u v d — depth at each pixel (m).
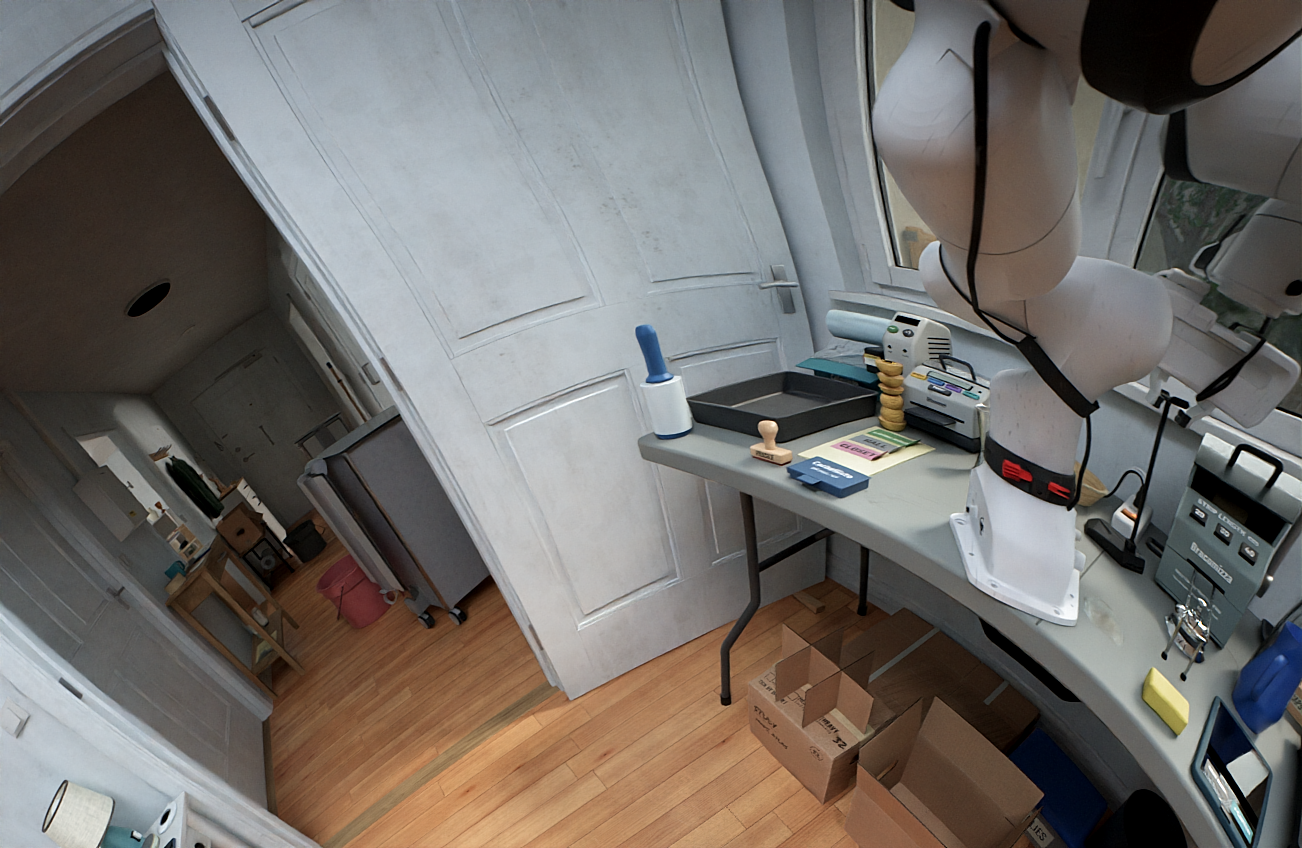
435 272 0.455
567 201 0.343
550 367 0.698
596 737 1.410
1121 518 0.262
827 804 1.087
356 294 0.445
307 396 3.296
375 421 1.327
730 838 1.140
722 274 0.530
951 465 0.447
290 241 0.300
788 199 0.288
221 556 1.884
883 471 0.476
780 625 1.370
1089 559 0.305
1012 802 0.710
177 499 2.269
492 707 1.620
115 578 1.321
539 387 0.732
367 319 0.502
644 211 0.374
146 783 1.023
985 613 0.368
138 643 1.422
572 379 0.731
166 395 2.380
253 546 2.935
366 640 2.179
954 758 0.813
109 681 1.174
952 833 0.939
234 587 3.174
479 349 0.629
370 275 0.417
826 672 0.922
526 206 0.346
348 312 0.510
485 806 1.437
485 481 0.878
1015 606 0.325
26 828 0.844
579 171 0.267
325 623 2.484
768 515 1.136
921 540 0.402
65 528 0.999
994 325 0.129
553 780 1.393
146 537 1.645
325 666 2.222
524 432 0.811
